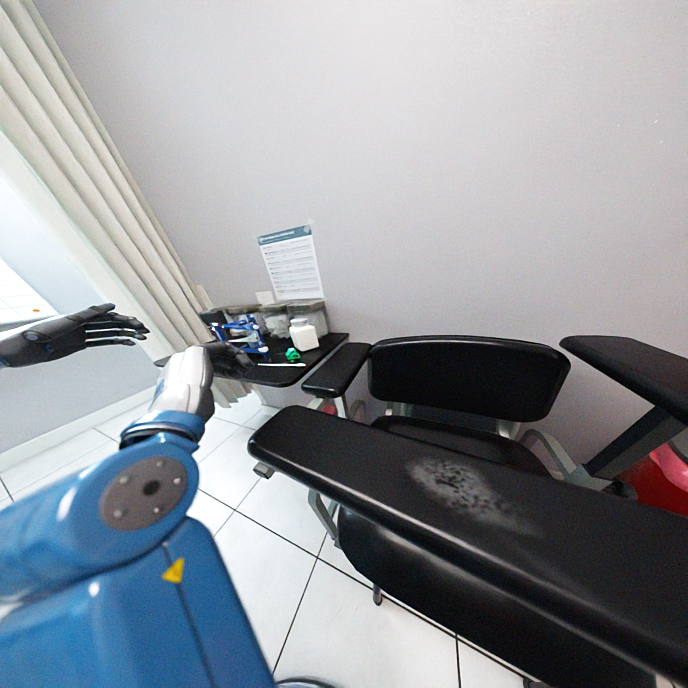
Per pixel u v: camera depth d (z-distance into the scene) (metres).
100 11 0.465
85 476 0.108
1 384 1.195
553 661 0.231
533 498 0.178
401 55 0.347
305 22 0.364
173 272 0.871
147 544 0.109
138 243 0.763
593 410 0.580
